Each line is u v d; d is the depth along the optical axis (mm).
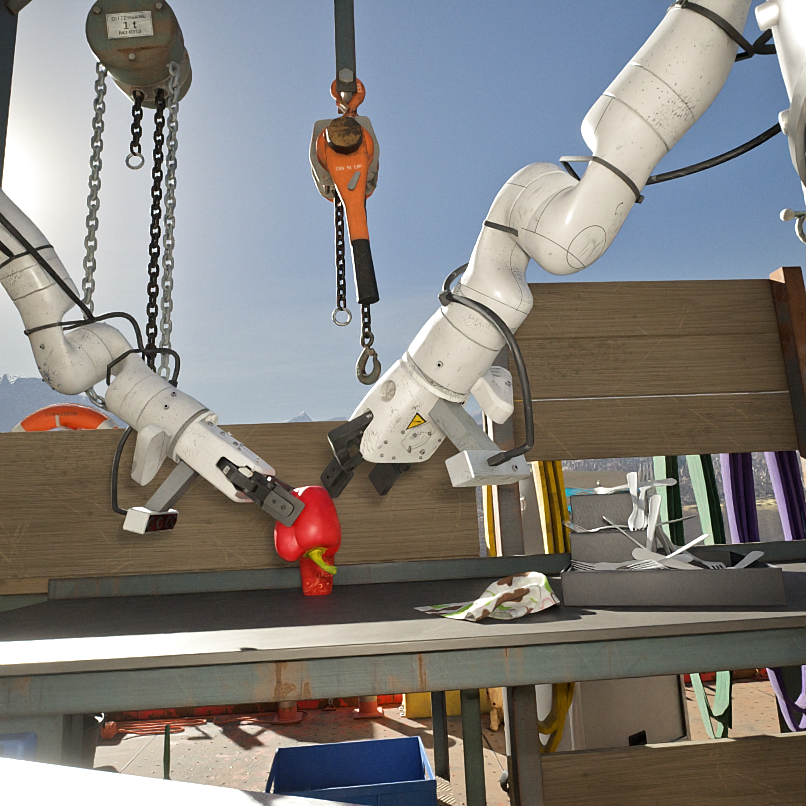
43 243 695
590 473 2227
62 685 616
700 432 1406
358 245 959
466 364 545
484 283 518
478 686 641
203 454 683
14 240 672
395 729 2752
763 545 1239
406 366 571
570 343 1427
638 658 656
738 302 1475
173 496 716
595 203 461
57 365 704
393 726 2794
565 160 486
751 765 1272
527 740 1207
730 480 1456
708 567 1014
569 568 824
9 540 1218
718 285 1480
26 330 703
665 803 1248
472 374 554
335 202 1035
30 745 589
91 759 1503
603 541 870
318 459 1288
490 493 1406
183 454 688
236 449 690
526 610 714
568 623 655
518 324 539
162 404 708
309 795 1368
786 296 1434
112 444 1267
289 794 1364
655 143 455
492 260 528
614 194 465
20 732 605
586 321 1440
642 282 1469
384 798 1384
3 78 1054
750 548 1237
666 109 442
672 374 1429
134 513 679
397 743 1678
